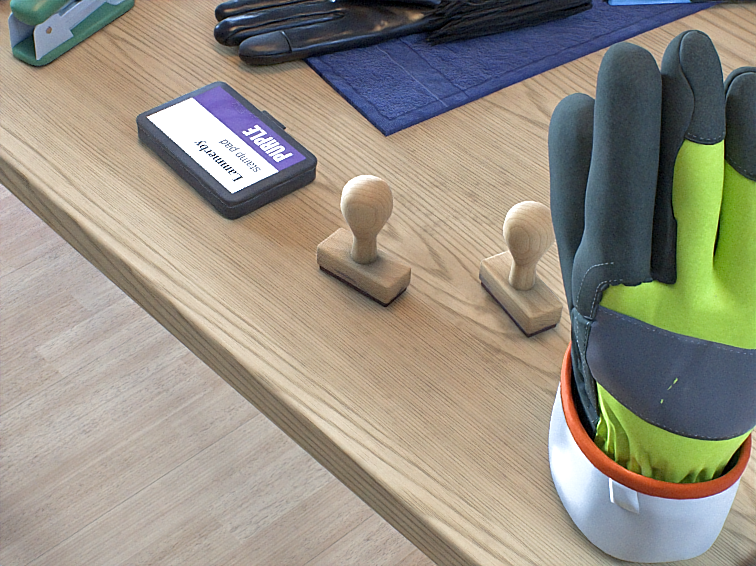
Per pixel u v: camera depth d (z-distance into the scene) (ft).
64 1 3.071
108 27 3.229
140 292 2.696
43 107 3.010
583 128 2.115
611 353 2.029
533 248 2.501
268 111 3.035
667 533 2.133
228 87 3.001
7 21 3.229
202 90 2.989
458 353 2.562
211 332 2.570
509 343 2.586
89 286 6.104
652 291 1.971
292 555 5.177
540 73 3.178
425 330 2.599
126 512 5.275
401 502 2.331
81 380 5.724
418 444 2.409
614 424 2.112
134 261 2.690
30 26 3.129
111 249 2.714
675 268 1.939
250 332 2.574
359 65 3.144
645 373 2.010
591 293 2.013
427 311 2.633
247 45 3.102
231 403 5.678
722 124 1.861
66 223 2.804
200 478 5.405
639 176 1.881
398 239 2.769
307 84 3.109
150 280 2.657
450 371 2.530
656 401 2.018
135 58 3.148
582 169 2.124
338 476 2.449
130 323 5.961
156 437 5.535
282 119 3.017
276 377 2.500
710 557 2.270
